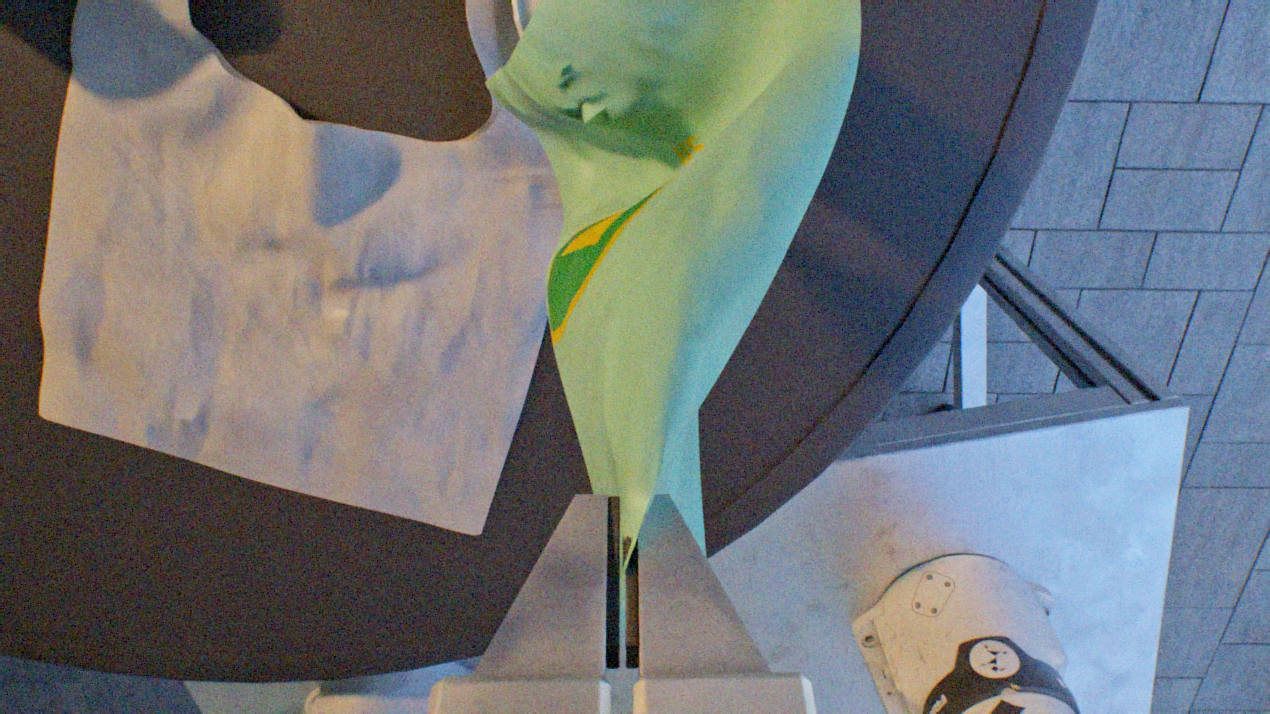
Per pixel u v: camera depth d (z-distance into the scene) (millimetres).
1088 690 839
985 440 699
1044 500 729
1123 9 1094
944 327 508
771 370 521
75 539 570
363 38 428
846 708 844
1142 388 729
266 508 562
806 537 742
